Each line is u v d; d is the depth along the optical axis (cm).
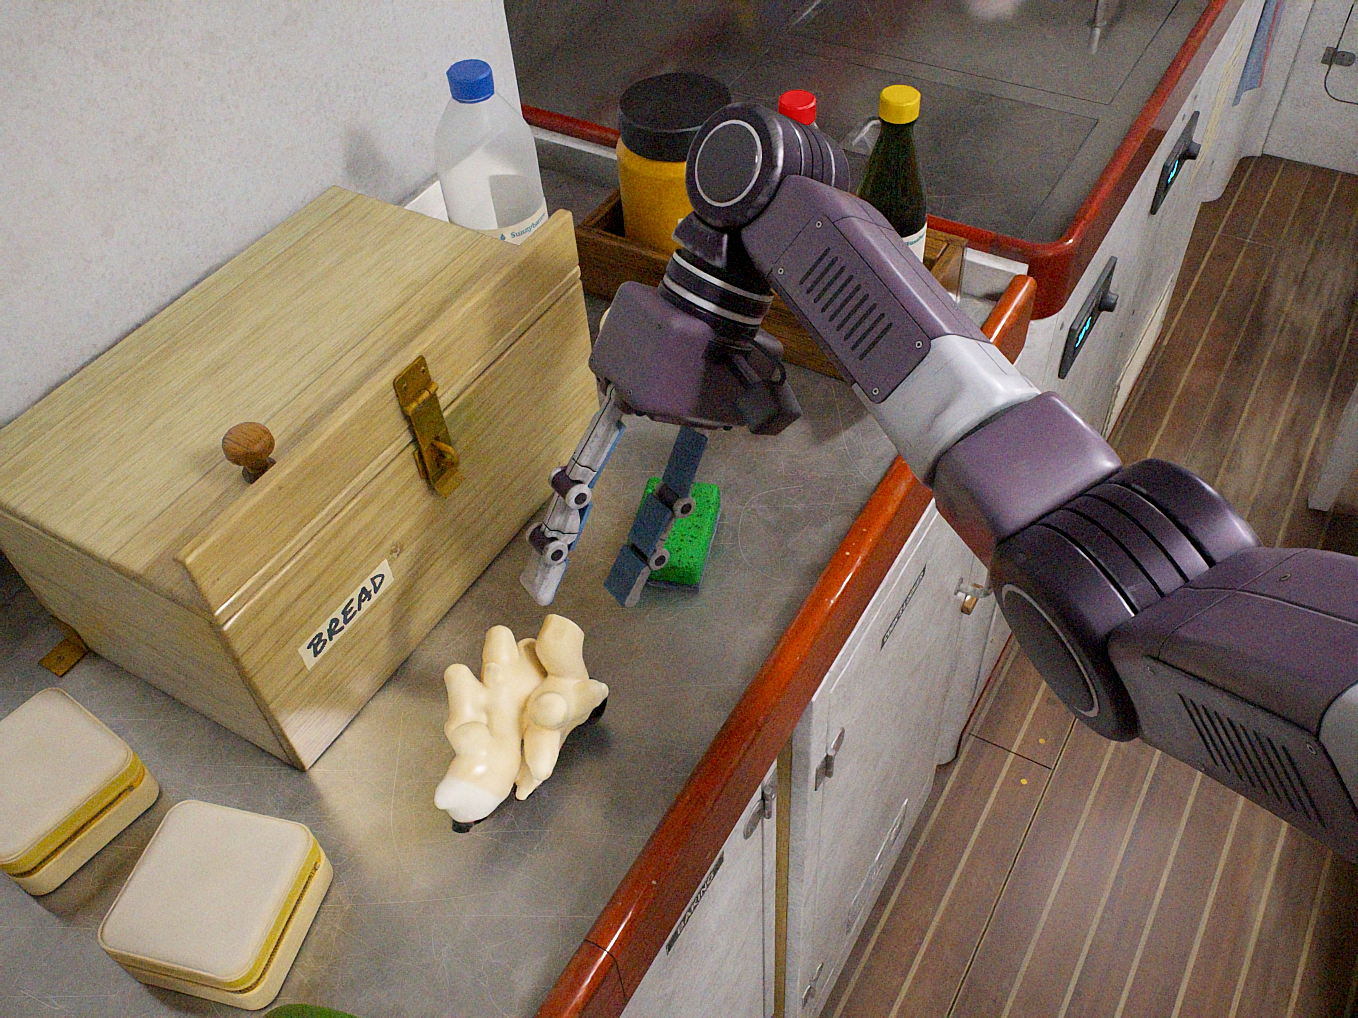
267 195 104.0
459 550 89.3
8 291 86.1
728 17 155.7
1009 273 112.8
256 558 69.9
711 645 88.0
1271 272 262.5
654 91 106.2
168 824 73.8
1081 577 46.8
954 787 181.3
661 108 104.2
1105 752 184.2
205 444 78.3
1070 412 53.3
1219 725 39.0
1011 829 176.3
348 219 95.3
